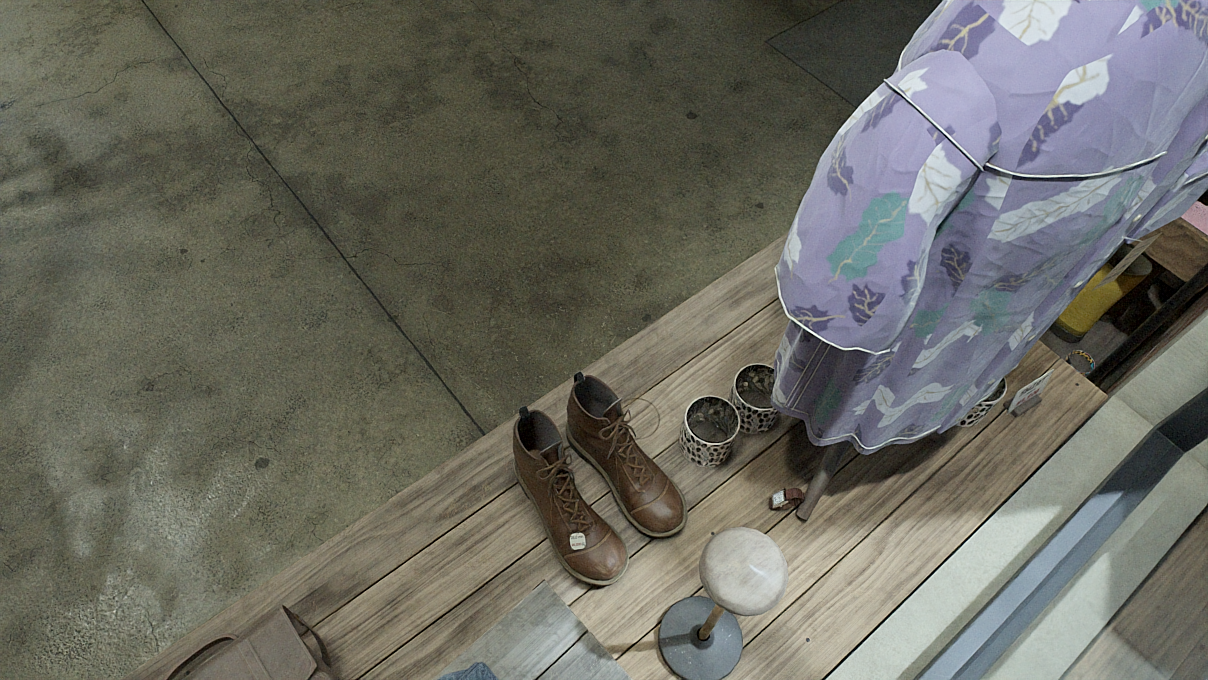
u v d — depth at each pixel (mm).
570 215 2394
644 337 1621
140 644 1713
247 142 2521
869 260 764
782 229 2387
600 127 2598
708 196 2450
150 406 2018
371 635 1299
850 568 1380
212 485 1911
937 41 713
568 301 2226
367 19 2864
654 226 2380
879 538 1409
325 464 1948
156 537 1839
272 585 1337
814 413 1162
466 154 2517
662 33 2864
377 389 2062
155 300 2191
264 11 2875
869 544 1403
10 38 2767
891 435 1164
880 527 1420
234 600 1769
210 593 1775
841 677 1293
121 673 1680
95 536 1836
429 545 1389
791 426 1523
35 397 2022
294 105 2616
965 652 1275
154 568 1801
